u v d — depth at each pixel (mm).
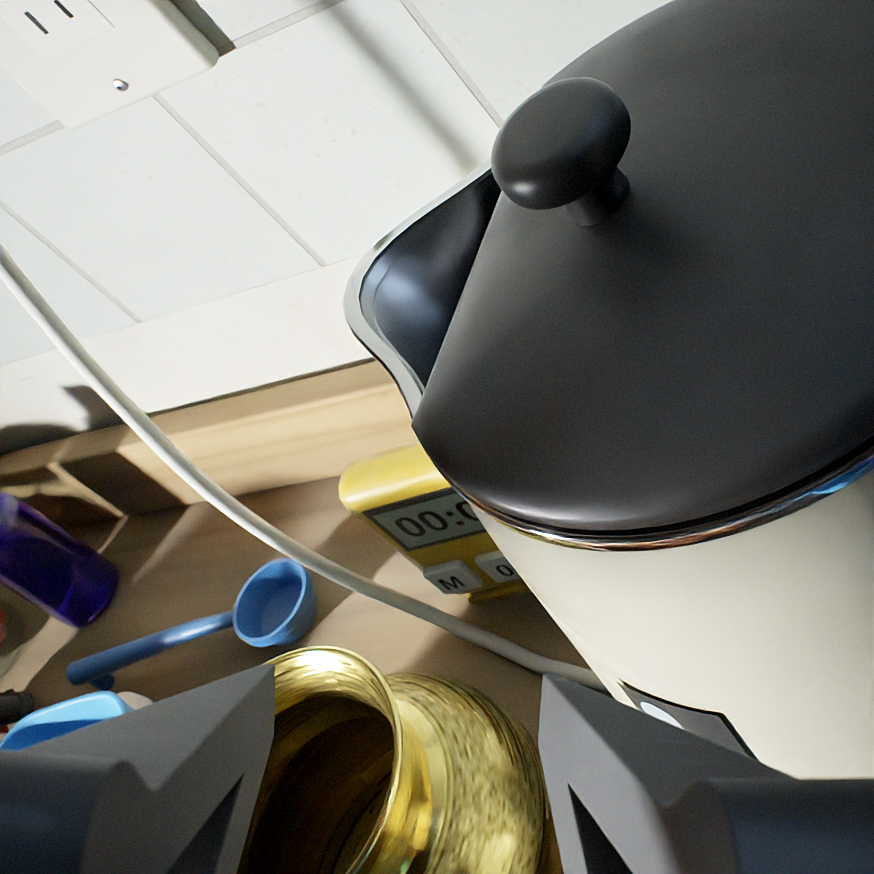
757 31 237
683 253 215
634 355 211
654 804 130
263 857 448
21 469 672
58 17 418
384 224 479
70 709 458
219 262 518
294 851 458
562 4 384
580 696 170
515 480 216
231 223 497
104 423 654
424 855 370
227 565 620
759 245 208
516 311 232
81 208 508
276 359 576
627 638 234
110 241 522
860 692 225
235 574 613
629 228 225
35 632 679
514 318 231
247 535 623
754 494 194
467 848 371
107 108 448
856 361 191
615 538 207
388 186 463
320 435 581
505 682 489
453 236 285
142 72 430
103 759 114
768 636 217
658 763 142
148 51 422
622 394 209
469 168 447
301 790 459
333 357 566
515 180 220
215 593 613
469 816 375
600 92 220
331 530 591
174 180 484
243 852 411
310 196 475
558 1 384
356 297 279
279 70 428
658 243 220
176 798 134
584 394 213
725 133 225
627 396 208
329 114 440
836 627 213
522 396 221
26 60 437
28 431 677
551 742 176
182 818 137
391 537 484
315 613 564
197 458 621
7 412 665
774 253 205
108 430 644
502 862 372
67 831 107
